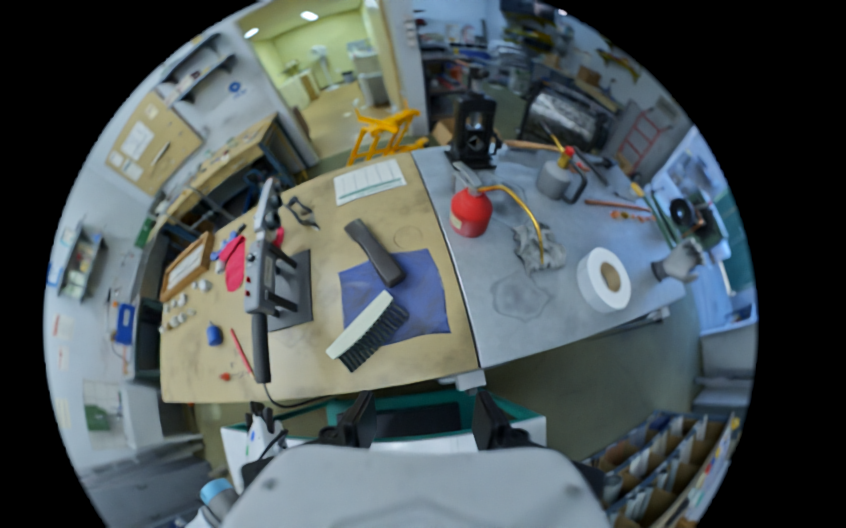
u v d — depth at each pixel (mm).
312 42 1203
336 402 1146
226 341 502
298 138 1380
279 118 1081
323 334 457
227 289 534
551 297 400
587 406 1026
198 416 1440
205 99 491
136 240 929
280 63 1401
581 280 377
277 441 245
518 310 407
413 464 53
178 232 1253
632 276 365
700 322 773
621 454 793
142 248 1065
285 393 446
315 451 58
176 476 860
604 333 1087
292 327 472
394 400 1089
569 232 417
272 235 425
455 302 429
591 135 711
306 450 58
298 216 540
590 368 1070
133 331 791
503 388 1153
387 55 806
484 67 188
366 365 431
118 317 707
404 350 426
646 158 820
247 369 464
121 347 831
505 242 437
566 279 400
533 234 410
